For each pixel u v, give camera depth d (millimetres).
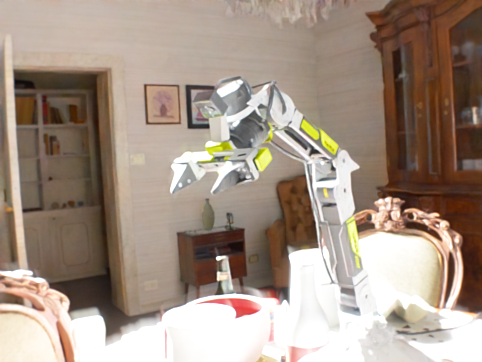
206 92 768
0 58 3081
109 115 3896
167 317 847
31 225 5056
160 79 4029
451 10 3050
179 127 4141
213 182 4341
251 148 752
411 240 1793
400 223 1808
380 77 4255
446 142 3213
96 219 5462
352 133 4621
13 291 1085
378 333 680
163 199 4076
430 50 3223
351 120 4616
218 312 889
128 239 3898
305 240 4474
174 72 4098
